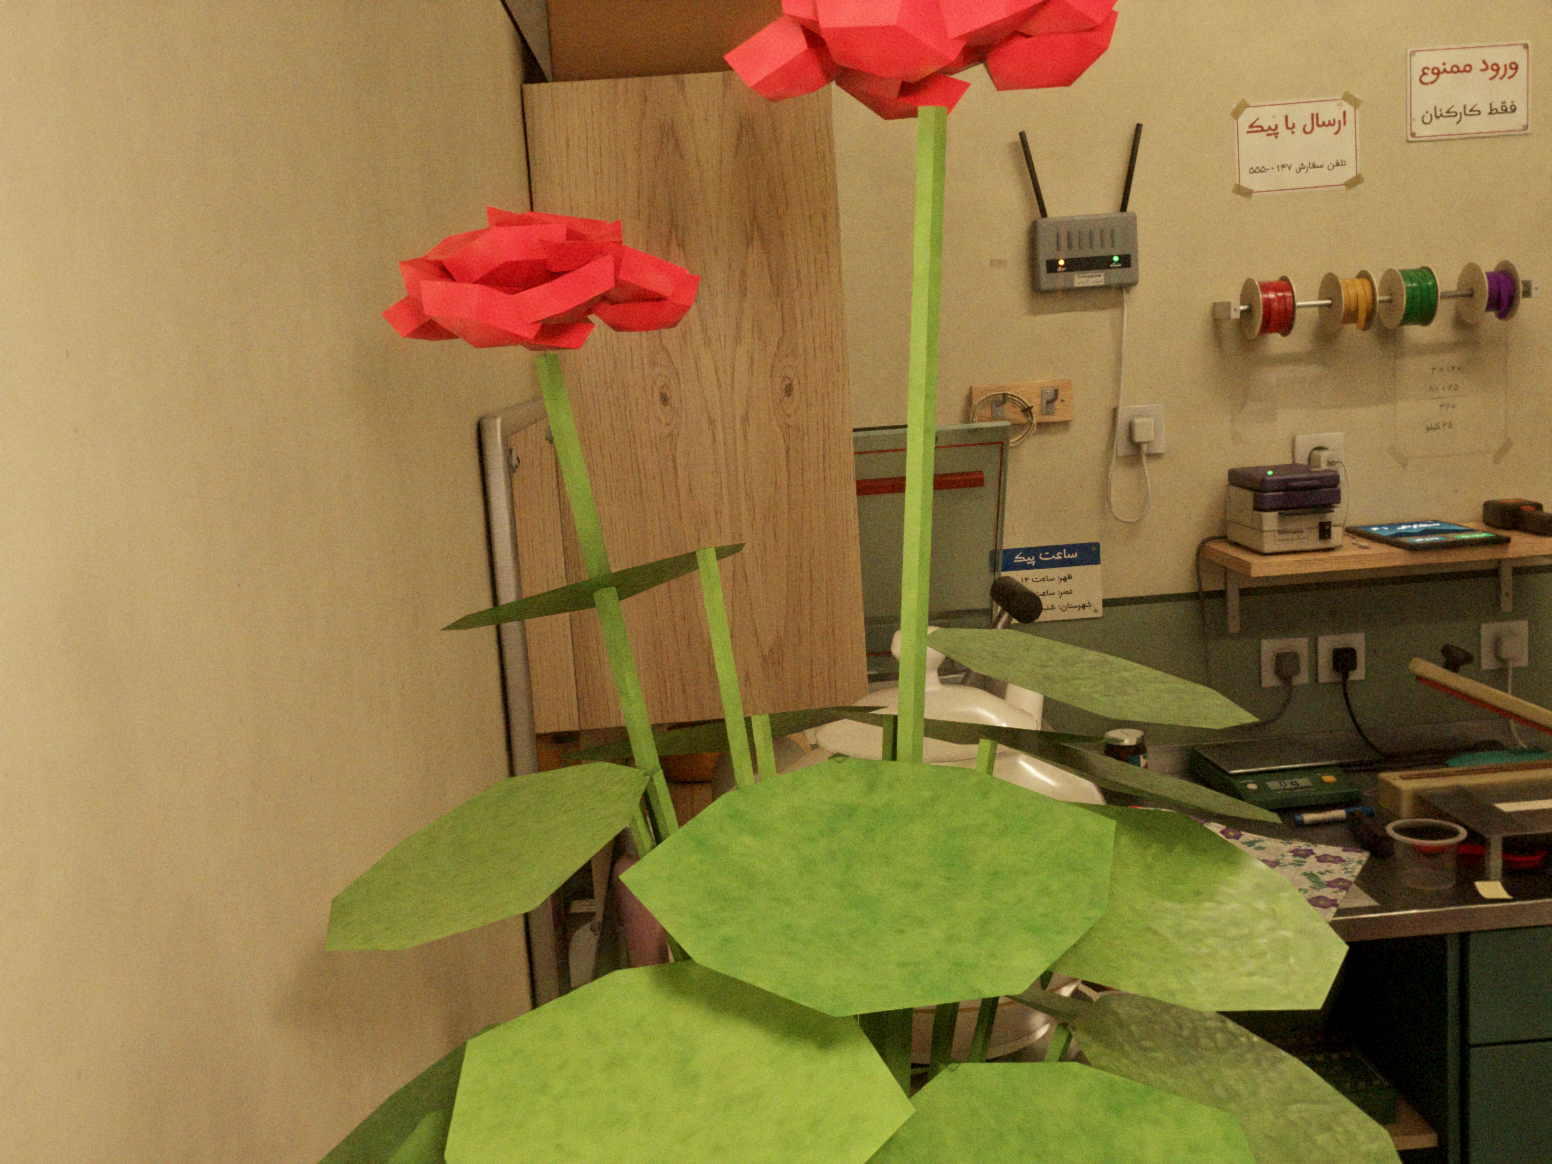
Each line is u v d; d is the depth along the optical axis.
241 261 0.395
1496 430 2.649
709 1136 0.203
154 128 0.336
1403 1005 2.216
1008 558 2.636
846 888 0.207
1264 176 2.566
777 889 0.206
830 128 1.178
